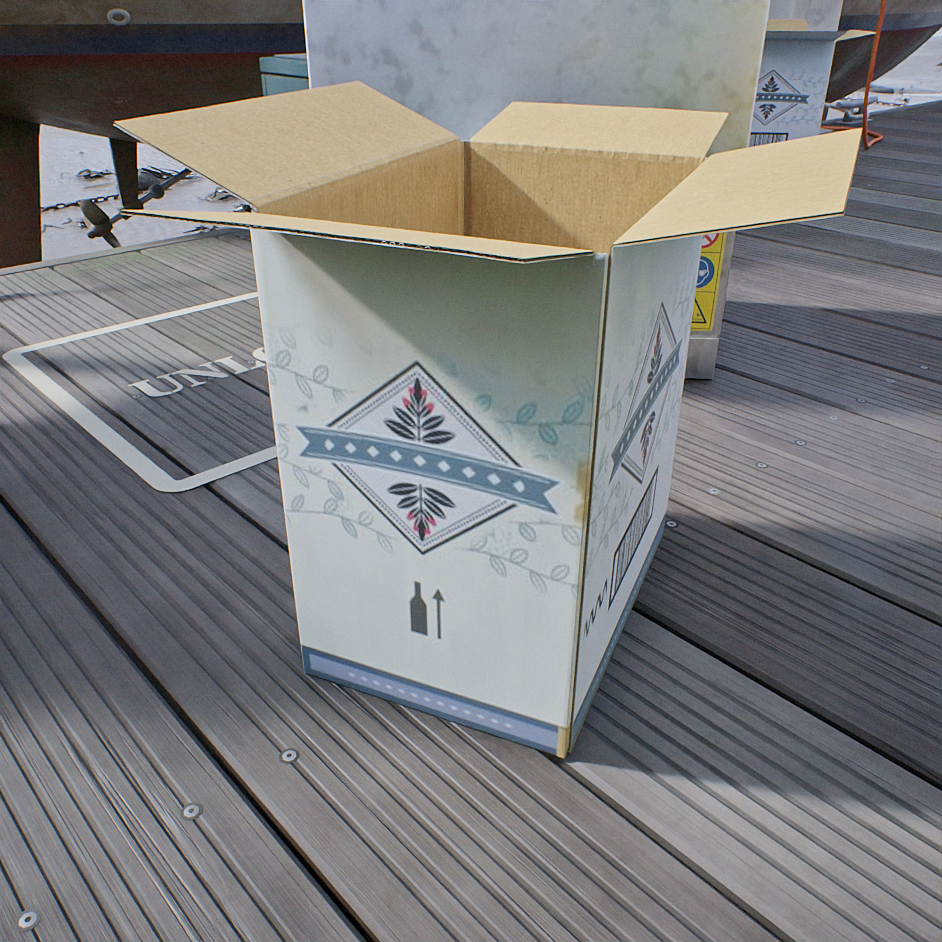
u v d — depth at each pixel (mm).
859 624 614
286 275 430
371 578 502
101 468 812
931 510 752
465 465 437
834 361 1050
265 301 443
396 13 837
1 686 557
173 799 480
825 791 485
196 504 756
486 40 842
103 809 474
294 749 512
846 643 596
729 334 1131
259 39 2395
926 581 658
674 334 558
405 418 439
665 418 594
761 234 1599
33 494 770
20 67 2311
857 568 673
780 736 521
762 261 1441
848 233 1609
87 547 697
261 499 763
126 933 411
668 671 571
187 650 588
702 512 751
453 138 620
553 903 426
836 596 642
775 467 815
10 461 824
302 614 542
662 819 469
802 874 440
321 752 510
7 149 2786
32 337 1117
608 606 529
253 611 626
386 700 547
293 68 1430
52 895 428
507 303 388
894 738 520
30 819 468
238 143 475
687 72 841
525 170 622
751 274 1372
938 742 517
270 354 457
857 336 1128
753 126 2037
